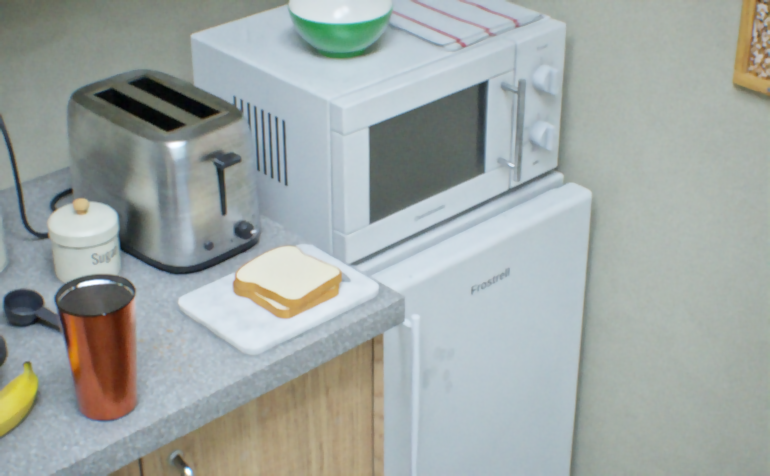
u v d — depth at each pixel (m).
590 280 2.358
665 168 2.152
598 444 2.485
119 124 1.837
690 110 2.078
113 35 2.120
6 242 1.949
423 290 2.017
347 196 1.936
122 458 1.587
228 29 2.100
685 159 2.117
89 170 1.916
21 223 1.995
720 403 2.235
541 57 2.121
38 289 1.844
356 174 1.932
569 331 2.330
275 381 1.719
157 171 1.805
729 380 2.204
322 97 1.896
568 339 2.337
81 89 1.932
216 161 1.809
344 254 1.982
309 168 1.974
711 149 2.074
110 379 1.567
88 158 1.907
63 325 1.539
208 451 1.741
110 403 1.585
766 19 1.913
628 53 2.128
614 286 2.320
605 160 2.238
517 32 2.100
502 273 2.136
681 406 2.301
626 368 2.366
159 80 1.957
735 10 1.959
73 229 1.812
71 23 2.062
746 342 2.151
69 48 2.075
